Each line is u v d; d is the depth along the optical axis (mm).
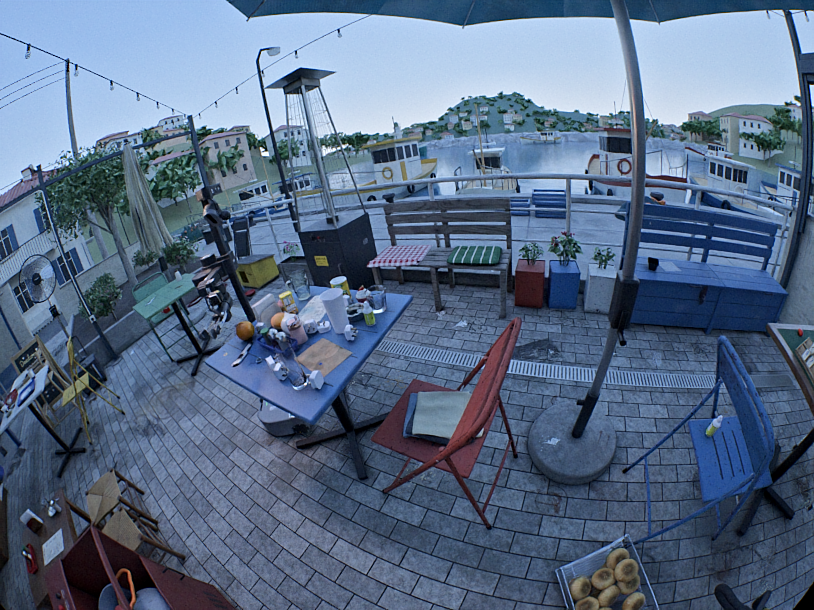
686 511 546
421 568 774
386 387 1756
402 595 674
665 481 729
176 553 698
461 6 1086
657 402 1108
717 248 1303
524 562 701
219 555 791
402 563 805
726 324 1203
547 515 853
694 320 1364
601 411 1217
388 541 903
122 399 1846
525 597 565
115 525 580
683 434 870
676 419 962
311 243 2529
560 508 860
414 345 2074
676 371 1213
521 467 1100
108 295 2825
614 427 1104
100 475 1044
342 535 943
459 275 2704
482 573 707
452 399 1010
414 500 1070
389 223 2652
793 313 776
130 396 1886
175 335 2861
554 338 1823
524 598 562
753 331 1086
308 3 817
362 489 1154
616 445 1015
